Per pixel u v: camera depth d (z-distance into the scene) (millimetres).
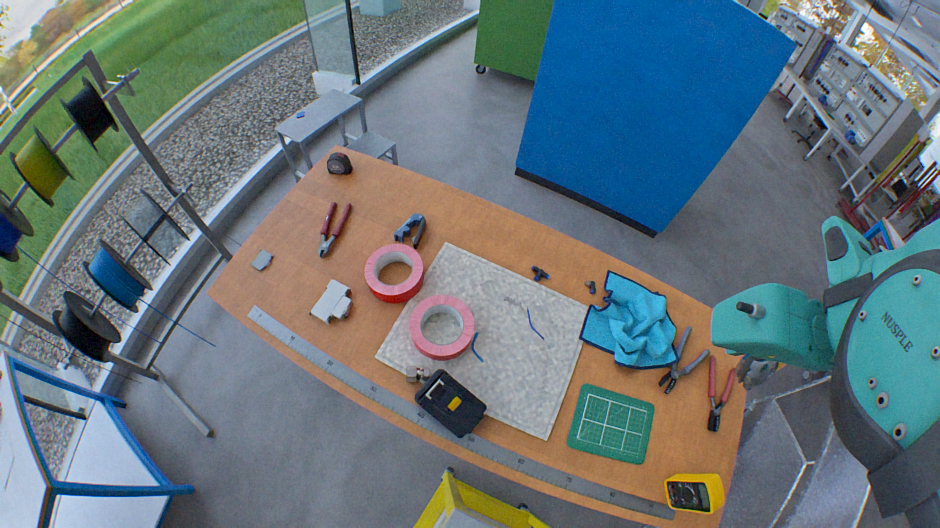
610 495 497
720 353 648
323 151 2078
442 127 2257
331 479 1168
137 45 3882
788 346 168
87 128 383
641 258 1825
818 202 2562
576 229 1885
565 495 500
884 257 101
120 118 658
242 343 1411
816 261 2036
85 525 582
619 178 1688
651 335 645
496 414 567
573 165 1777
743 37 771
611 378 613
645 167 1544
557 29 1180
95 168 2122
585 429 560
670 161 1433
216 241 1395
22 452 276
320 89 2454
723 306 230
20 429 307
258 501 1065
